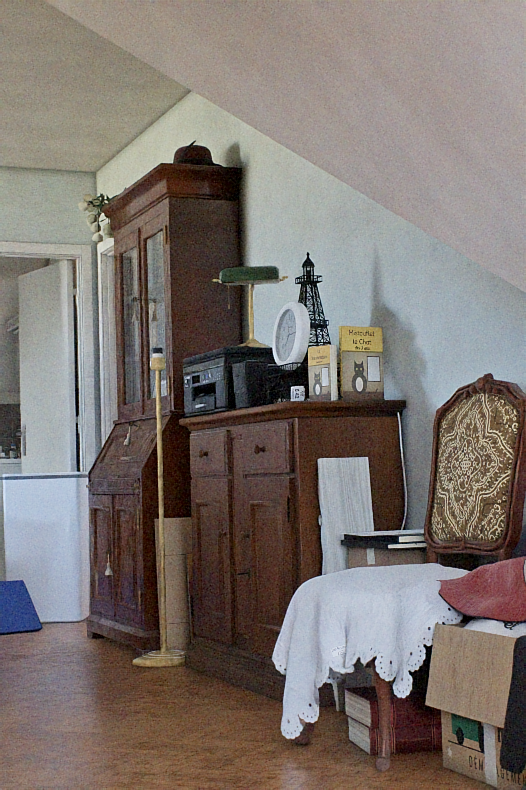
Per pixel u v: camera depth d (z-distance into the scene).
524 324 3.694
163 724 3.910
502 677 2.948
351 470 4.184
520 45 2.602
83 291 7.785
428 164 3.142
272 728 3.798
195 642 5.071
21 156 7.444
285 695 3.480
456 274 4.033
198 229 5.616
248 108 3.526
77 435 8.283
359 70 3.041
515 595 3.148
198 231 5.616
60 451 7.923
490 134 2.887
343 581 3.394
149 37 3.602
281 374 4.431
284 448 4.238
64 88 6.190
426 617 3.268
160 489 5.260
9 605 6.514
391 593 3.270
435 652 3.231
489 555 3.521
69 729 3.878
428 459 4.194
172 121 6.553
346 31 2.961
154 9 3.469
